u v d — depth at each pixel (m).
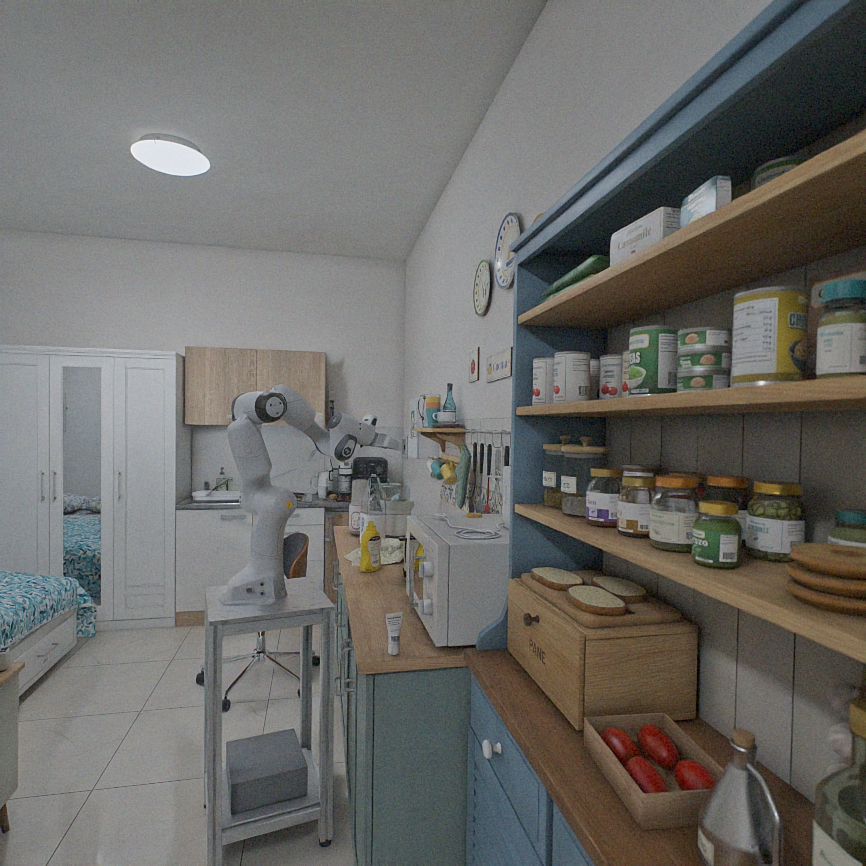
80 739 2.457
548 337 1.329
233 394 4.082
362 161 2.908
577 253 1.324
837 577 0.551
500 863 1.112
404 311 4.657
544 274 1.323
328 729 1.847
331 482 4.432
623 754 0.844
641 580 1.211
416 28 1.931
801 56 0.619
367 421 2.226
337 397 4.559
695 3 1.091
